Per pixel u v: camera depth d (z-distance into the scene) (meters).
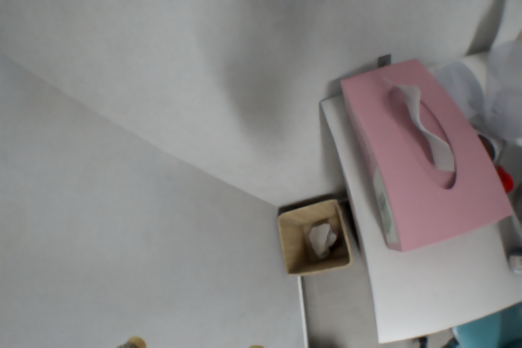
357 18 0.163
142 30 0.150
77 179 0.192
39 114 0.140
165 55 0.190
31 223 0.112
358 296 0.737
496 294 0.070
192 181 0.441
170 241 0.326
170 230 0.336
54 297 0.105
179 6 0.138
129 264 0.231
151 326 0.210
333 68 0.236
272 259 0.689
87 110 0.223
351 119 0.217
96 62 0.163
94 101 0.219
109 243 0.214
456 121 0.108
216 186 0.525
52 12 0.079
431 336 0.443
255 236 0.633
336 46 0.202
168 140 0.353
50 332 0.078
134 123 0.289
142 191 0.304
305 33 0.186
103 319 0.150
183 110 0.285
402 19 0.152
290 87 0.268
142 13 0.132
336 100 0.267
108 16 0.118
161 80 0.223
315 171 0.564
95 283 0.167
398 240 0.111
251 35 0.186
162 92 0.243
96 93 0.207
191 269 0.345
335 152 0.466
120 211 0.250
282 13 0.162
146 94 0.239
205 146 0.389
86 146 0.216
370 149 0.154
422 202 0.108
